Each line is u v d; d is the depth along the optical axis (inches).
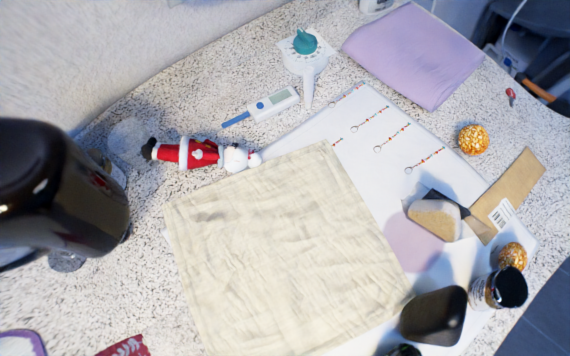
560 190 16.24
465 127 16.72
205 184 16.80
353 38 19.85
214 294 14.11
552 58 57.96
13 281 14.36
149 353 12.68
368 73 20.31
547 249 14.63
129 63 15.58
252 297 14.08
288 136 18.11
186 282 14.34
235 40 18.98
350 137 18.04
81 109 14.98
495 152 17.50
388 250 14.99
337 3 22.69
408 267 14.65
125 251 15.11
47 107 13.45
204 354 12.93
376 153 17.53
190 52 18.15
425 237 15.30
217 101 19.40
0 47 11.62
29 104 13.01
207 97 19.56
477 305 12.65
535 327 43.00
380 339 13.20
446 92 17.97
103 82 15.05
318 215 15.84
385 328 13.42
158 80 17.24
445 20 40.75
